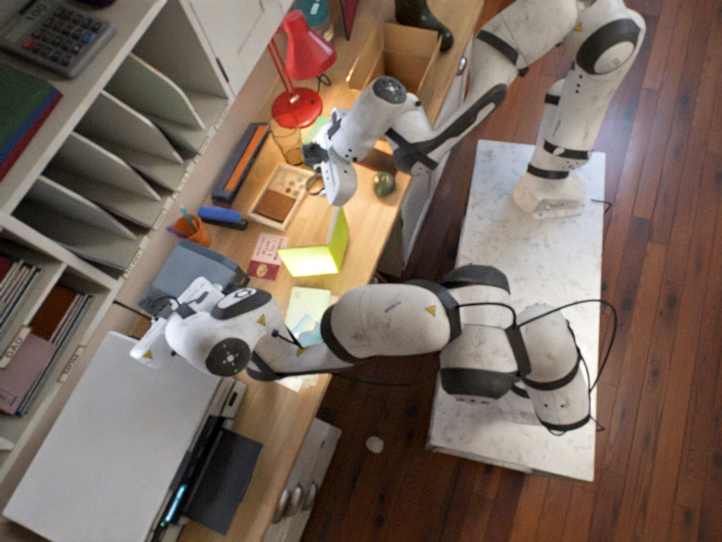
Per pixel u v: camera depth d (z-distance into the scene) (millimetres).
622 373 1805
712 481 1639
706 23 2415
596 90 991
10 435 668
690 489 1636
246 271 1292
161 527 942
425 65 1378
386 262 1946
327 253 1136
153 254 1260
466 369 658
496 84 854
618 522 1621
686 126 2195
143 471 950
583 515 1639
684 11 2461
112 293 745
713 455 1669
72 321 714
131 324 1265
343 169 1015
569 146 1090
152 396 1008
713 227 1992
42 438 1097
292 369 812
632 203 2074
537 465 1180
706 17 2430
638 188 2099
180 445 962
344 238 1244
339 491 1750
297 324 1200
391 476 1750
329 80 1522
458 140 934
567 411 865
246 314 773
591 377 1247
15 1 684
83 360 1141
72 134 671
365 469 1769
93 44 613
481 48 849
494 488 1699
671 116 2224
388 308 651
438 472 1739
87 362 1156
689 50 2361
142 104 850
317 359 780
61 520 931
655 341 1838
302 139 1448
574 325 1304
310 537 1701
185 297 917
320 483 1641
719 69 2298
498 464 1603
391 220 1306
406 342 646
